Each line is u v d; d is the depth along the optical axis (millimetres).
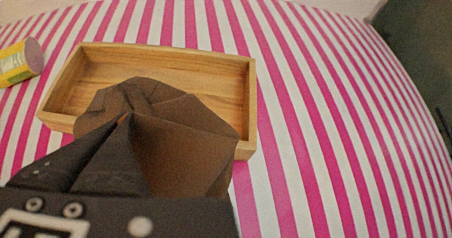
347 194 261
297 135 299
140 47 274
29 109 247
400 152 317
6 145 209
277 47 400
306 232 228
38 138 229
